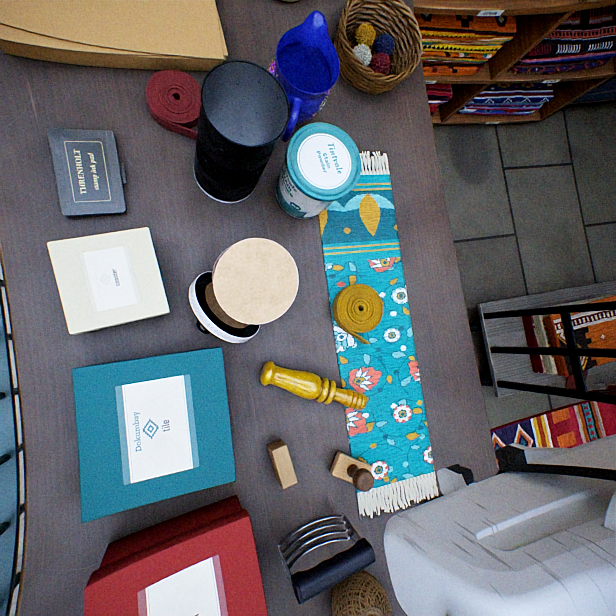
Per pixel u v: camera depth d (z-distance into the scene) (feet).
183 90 2.072
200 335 2.050
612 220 6.699
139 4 2.013
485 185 6.005
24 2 1.873
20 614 1.759
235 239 2.155
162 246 2.038
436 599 0.555
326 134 1.913
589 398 4.069
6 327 2.525
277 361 2.157
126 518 1.873
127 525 1.872
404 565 0.609
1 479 2.433
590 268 6.463
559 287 6.236
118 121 2.037
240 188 1.981
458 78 4.533
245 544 1.725
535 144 6.378
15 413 2.490
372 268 2.381
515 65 4.671
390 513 2.266
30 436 1.796
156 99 2.037
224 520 1.748
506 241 6.019
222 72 1.598
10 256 1.840
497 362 5.213
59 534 1.799
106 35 1.951
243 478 2.045
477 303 5.750
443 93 5.004
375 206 2.426
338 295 2.250
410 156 2.550
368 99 2.497
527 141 6.335
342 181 1.913
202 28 2.096
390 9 2.610
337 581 1.755
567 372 5.033
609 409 6.241
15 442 2.464
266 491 2.073
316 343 2.235
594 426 6.123
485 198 5.981
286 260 1.857
